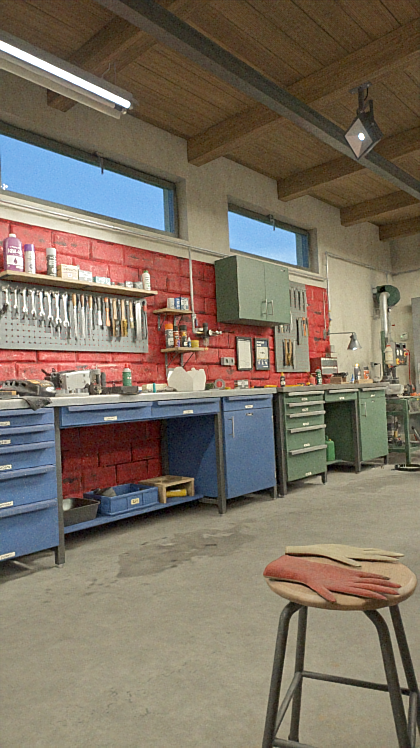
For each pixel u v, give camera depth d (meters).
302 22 3.132
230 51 3.370
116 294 3.889
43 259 3.464
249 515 3.655
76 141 3.745
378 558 1.118
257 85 3.317
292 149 4.795
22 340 3.297
